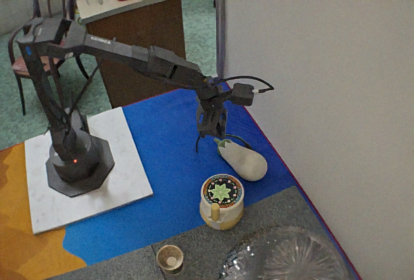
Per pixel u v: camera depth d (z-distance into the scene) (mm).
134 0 1504
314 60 581
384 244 526
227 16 881
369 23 412
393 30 373
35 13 2050
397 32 367
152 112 999
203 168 858
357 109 509
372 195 533
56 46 509
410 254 456
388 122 444
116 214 775
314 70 593
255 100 908
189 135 934
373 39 417
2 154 909
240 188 690
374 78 445
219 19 900
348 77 504
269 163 860
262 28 724
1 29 3119
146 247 715
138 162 860
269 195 796
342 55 499
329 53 530
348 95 521
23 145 931
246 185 819
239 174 800
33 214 757
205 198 678
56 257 695
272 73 759
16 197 806
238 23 832
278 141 855
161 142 921
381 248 538
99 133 933
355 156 554
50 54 519
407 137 412
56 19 551
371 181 526
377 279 569
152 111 1002
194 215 769
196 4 3245
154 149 905
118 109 995
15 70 1956
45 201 783
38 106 2328
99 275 667
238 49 894
